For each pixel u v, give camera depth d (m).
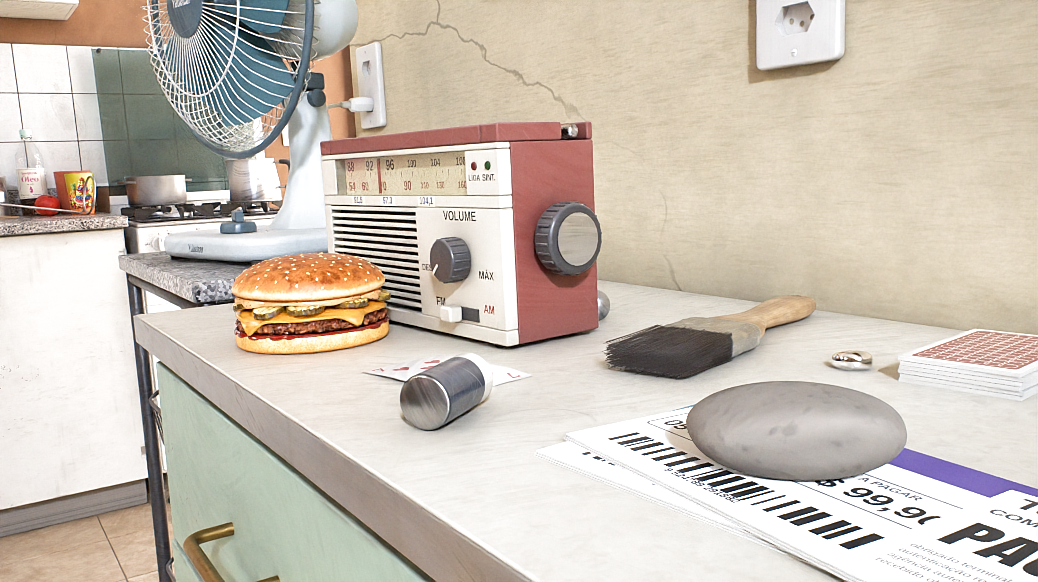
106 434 2.557
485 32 1.024
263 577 0.551
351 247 0.734
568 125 0.579
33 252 2.414
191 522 0.727
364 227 0.707
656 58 0.789
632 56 0.815
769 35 0.669
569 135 0.579
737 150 0.721
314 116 1.095
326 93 3.387
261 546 0.547
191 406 0.675
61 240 2.447
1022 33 0.526
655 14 0.783
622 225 0.855
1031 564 0.243
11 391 2.418
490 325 0.572
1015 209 0.541
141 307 1.201
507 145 0.547
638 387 0.463
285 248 0.973
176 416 0.730
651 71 0.796
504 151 0.546
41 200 2.735
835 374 0.472
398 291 0.667
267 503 0.524
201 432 0.656
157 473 1.233
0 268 2.376
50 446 2.483
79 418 2.515
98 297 2.510
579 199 0.587
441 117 1.138
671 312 0.680
